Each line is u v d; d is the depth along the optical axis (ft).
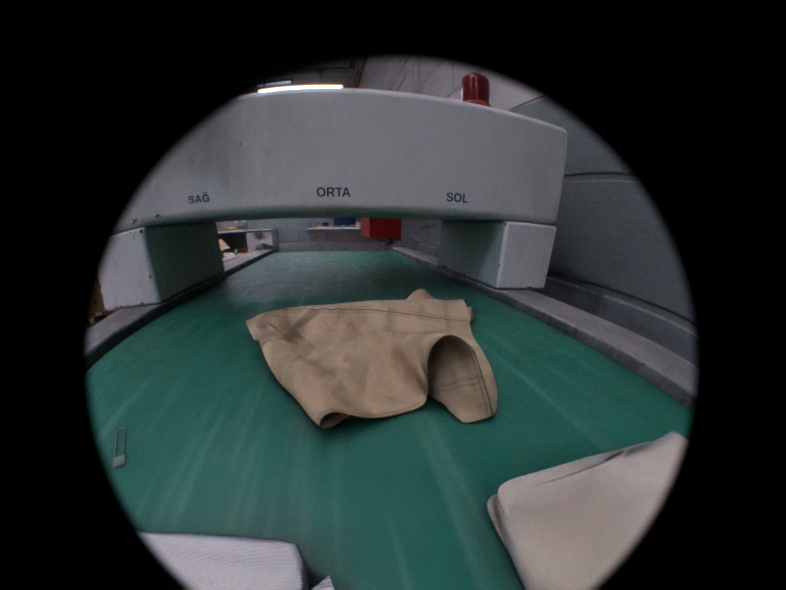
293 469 0.409
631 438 0.469
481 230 1.507
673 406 0.556
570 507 0.292
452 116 1.011
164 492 0.349
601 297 1.476
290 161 0.985
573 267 1.647
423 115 0.993
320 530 0.324
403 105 0.962
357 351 0.751
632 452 0.372
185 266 1.343
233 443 0.451
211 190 0.967
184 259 1.332
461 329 0.922
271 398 0.575
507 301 1.344
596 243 1.449
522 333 0.960
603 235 1.393
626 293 1.306
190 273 1.399
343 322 0.886
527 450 0.452
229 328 0.949
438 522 0.338
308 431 0.487
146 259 1.019
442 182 1.134
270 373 0.669
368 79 8.446
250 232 14.396
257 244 14.769
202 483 0.372
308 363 0.633
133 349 0.780
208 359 0.730
